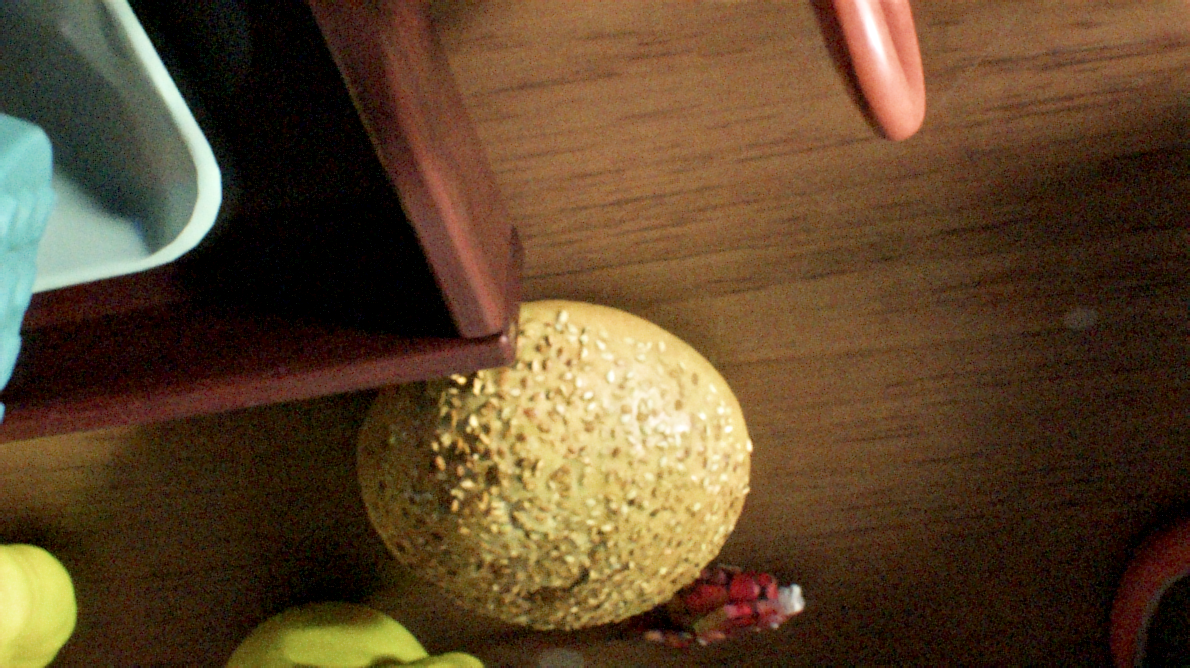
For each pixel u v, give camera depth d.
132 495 0.423
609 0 0.327
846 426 0.400
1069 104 0.339
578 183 0.356
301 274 0.364
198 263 0.363
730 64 0.336
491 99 0.343
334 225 0.355
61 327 0.374
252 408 0.401
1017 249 0.364
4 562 0.406
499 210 0.352
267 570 0.440
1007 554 0.428
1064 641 0.450
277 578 0.442
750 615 0.420
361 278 0.362
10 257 0.095
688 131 0.346
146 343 0.365
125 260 0.338
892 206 0.357
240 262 0.362
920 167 0.351
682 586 0.430
